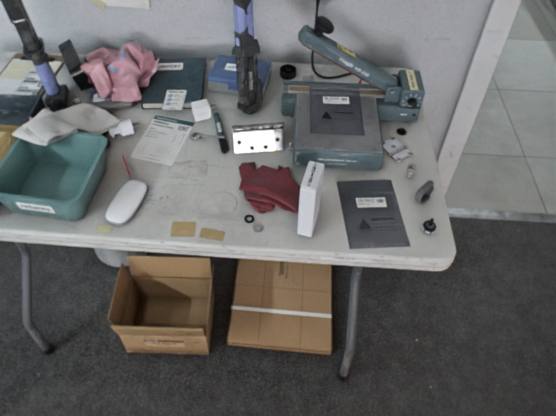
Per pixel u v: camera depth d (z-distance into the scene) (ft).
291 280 5.565
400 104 3.900
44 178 3.648
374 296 5.573
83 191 3.228
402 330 5.291
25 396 4.841
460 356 5.084
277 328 5.175
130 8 4.497
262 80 4.188
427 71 4.703
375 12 4.322
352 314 4.438
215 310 5.475
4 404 4.787
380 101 3.961
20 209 3.348
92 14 4.574
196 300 5.547
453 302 5.507
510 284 5.650
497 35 4.307
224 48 4.716
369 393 4.845
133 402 4.804
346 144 3.600
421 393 4.836
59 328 5.336
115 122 3.889
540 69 8.477
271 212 3.427
